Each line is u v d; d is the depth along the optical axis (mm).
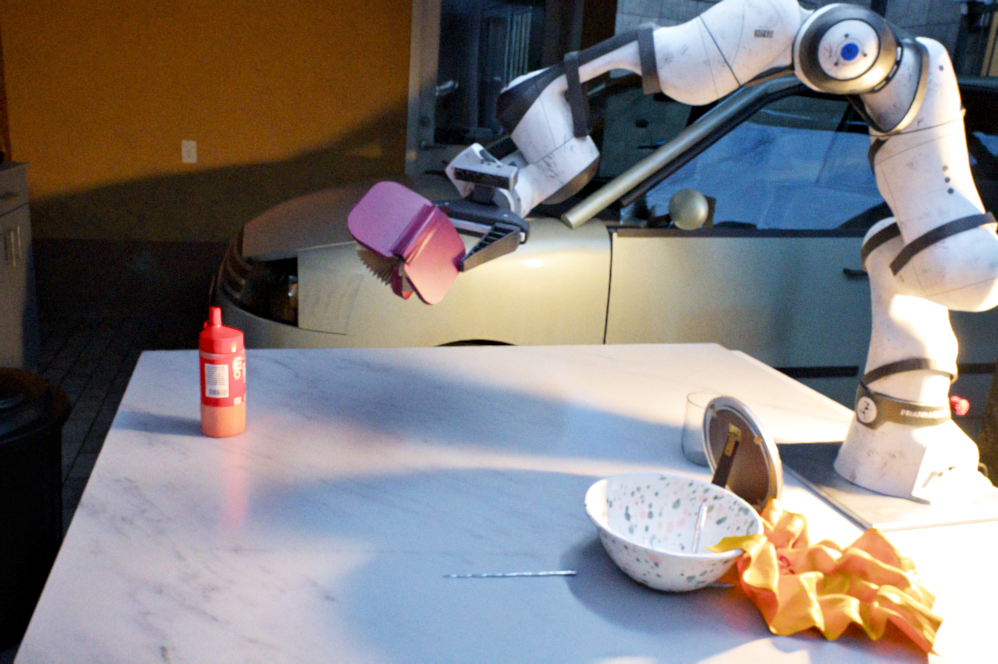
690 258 2318
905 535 1069
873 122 1073
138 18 4023
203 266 4435
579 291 2240
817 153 6663
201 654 746
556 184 1184
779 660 799
